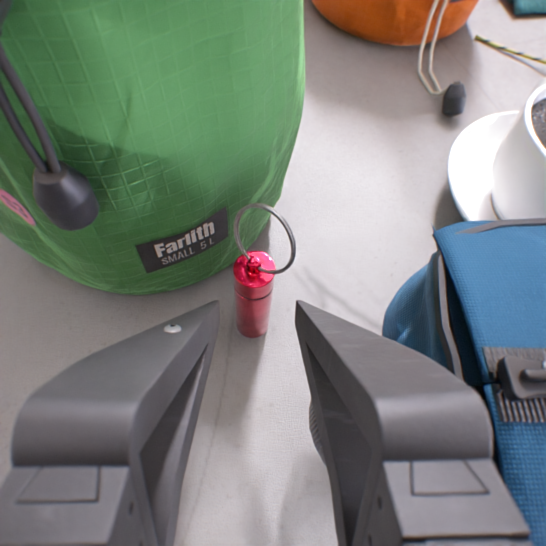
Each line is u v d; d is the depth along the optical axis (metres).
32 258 0.228
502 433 0.103
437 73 0.330
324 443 0.111
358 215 0.257
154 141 0.127
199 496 0.179
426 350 0.139
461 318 0.131
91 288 0.222
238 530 0.174
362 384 0.078
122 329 0.212
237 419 0.195
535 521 0.096
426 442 0.070
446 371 0.083
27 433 0.067
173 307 0.220
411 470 0.069
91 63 0.100
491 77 0.332
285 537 0.173
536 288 0.126
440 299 0.129
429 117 0.305
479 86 0.326
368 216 0.257
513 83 0.330
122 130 0.118
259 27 0.123
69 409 0.069
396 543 0.063
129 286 0.186
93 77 0.103
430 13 0.301
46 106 0.108
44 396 0.071
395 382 0.079
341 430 0.108
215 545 0.170
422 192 0.269
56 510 0.062
